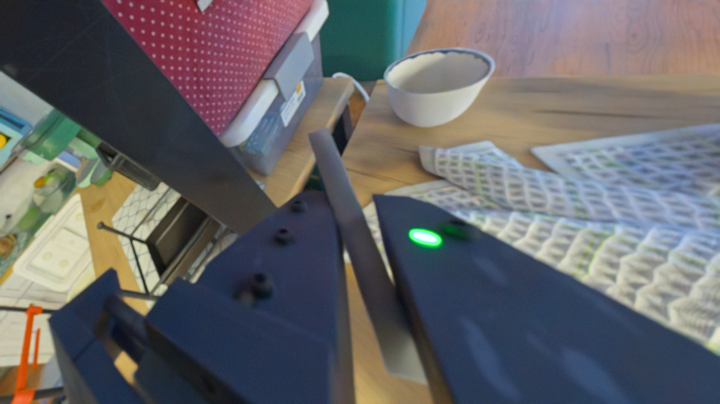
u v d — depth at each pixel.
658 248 0.120
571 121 0.199
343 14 0.969
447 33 1.195
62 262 0.983
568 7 0.933
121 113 0.096
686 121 0.165
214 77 0.228
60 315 0.053
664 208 0.136
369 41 0.994
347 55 1.116
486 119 0.237
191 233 0.350
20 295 1.003
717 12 0.685
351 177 0.281
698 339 0.103
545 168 0.191
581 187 0.160
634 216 0.140
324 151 0.087
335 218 0.073
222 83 0.237
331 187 0.078
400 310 0.054
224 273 0.056
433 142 0.252
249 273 0.054
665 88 0.180
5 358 1.015
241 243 0.067
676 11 0.738
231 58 0.239
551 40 0.895
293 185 0.322
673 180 0.151
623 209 0.144
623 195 0.148
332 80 0.410
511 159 0.203
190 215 0.376
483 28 1.094
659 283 0.115
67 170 1.321
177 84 0.200
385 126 0.297
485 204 0.190
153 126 0.107
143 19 0.168
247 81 0.265
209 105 0.231
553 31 0.910
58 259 0.977
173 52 0.191
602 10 0.858
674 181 0.150
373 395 0.170
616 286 0.123
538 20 0.970
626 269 0.123
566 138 0.195
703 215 0.128
